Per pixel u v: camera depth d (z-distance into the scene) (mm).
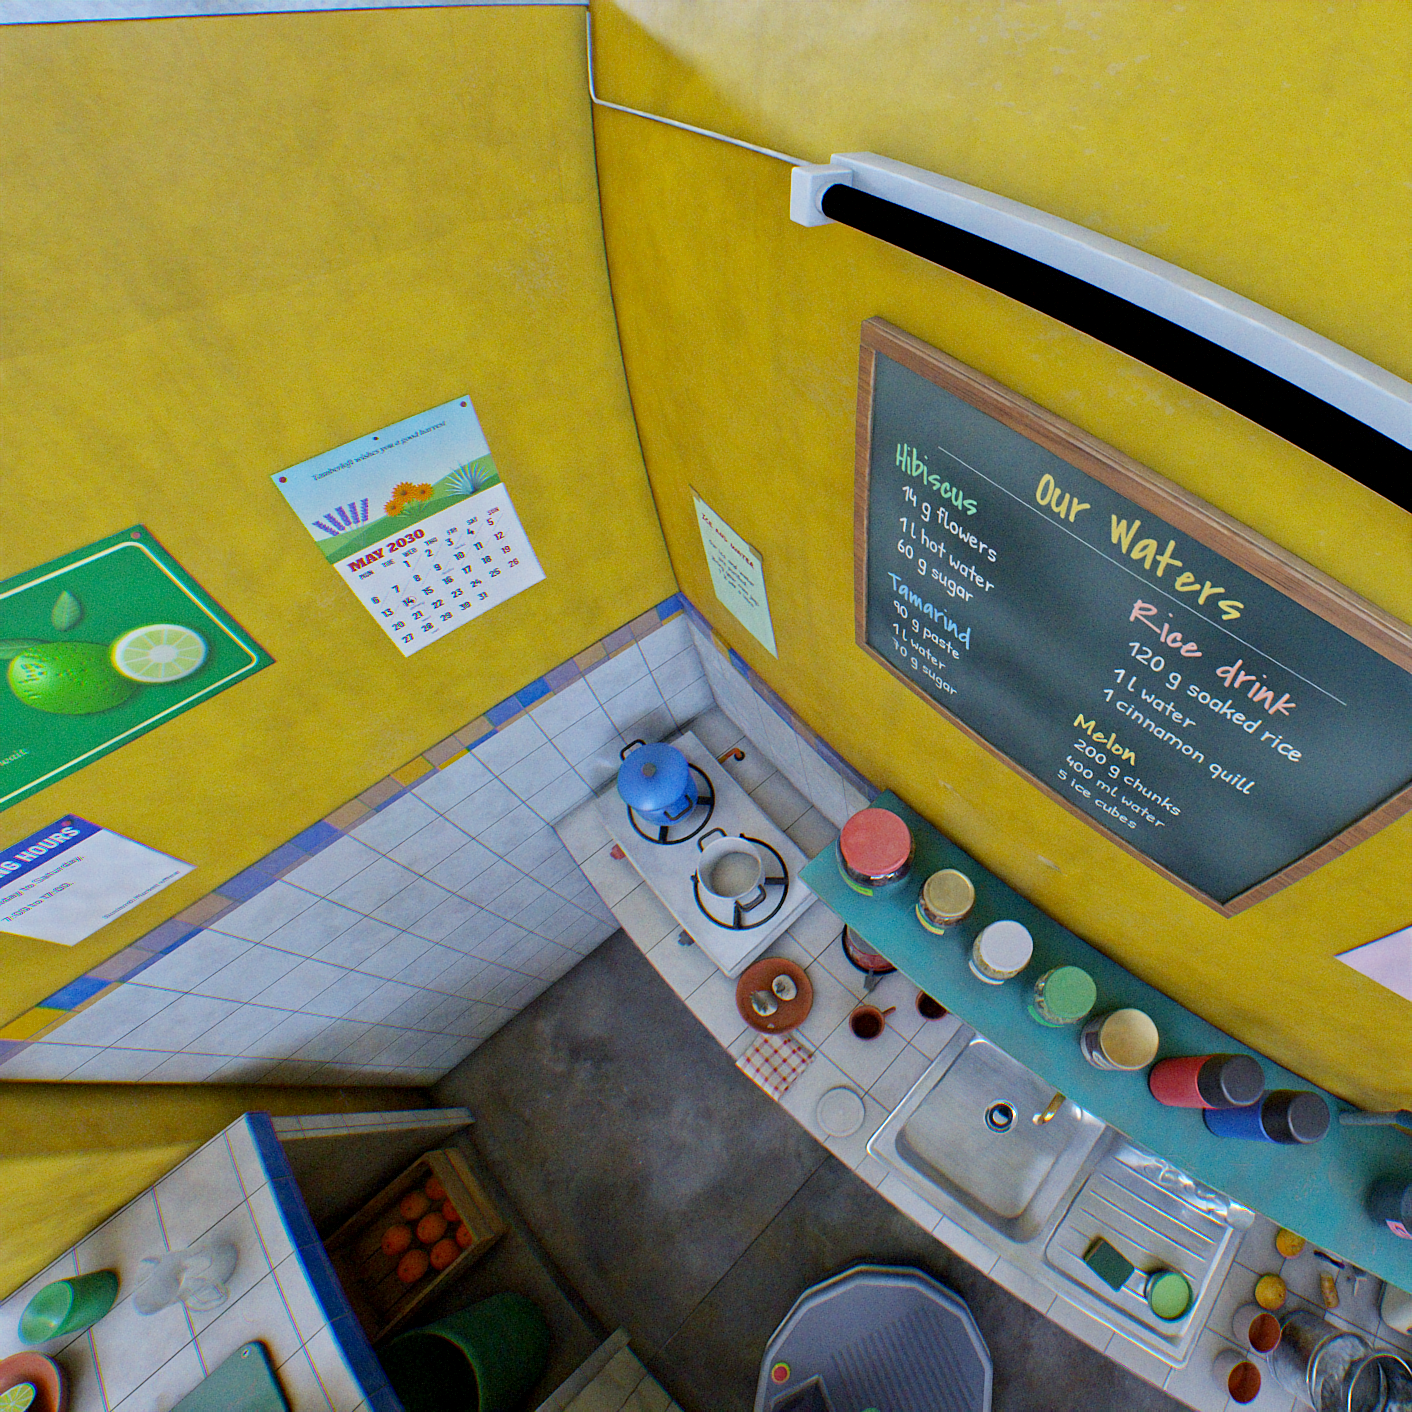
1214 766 499
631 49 536
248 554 475
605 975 1521
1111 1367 980
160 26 225
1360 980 558
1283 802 472
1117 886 743
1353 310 297
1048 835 774
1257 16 249
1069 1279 770
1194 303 306
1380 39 225
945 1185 916
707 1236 1047
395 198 485
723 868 1188
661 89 535
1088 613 497
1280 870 514
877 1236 1174
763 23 417
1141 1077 750
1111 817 632
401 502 655
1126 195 337
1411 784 385
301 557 542
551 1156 1058
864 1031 1094
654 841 1206
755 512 824
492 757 974
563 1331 724
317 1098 698
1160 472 415
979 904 926
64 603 296
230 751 500
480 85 501
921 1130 1056
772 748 1433
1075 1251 818
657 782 1174
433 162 503
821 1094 968
